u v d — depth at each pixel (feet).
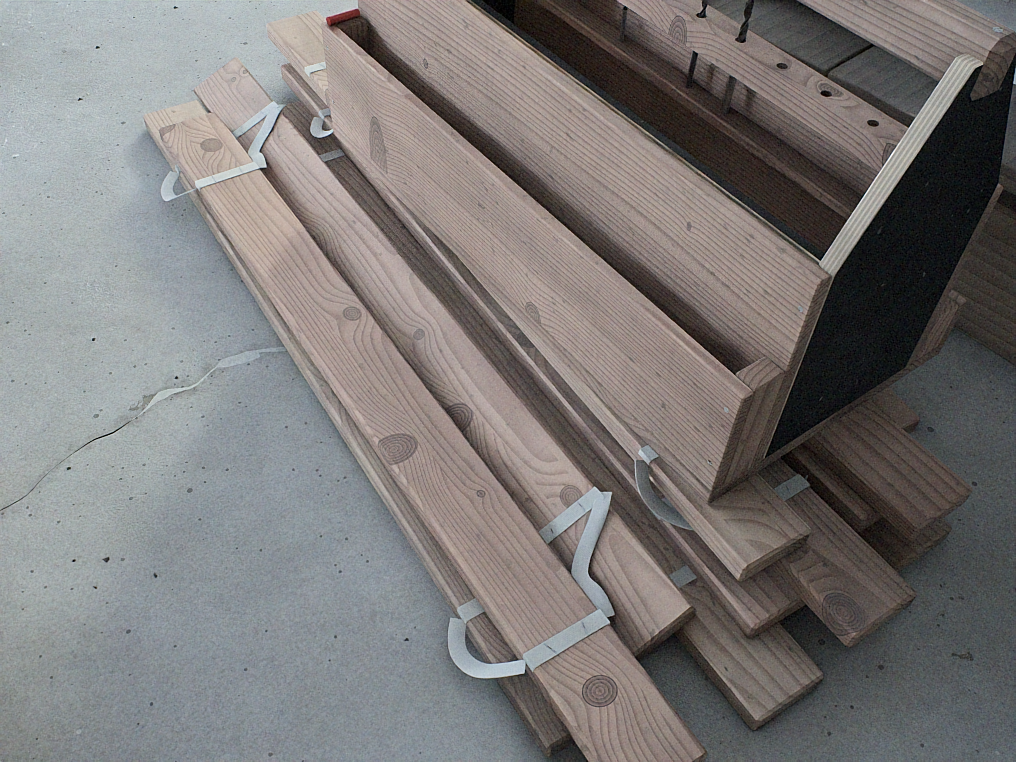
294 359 2.801
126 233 3.164
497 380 2.629
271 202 3.092
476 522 2.344
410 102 2.602
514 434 2.540
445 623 2.309
